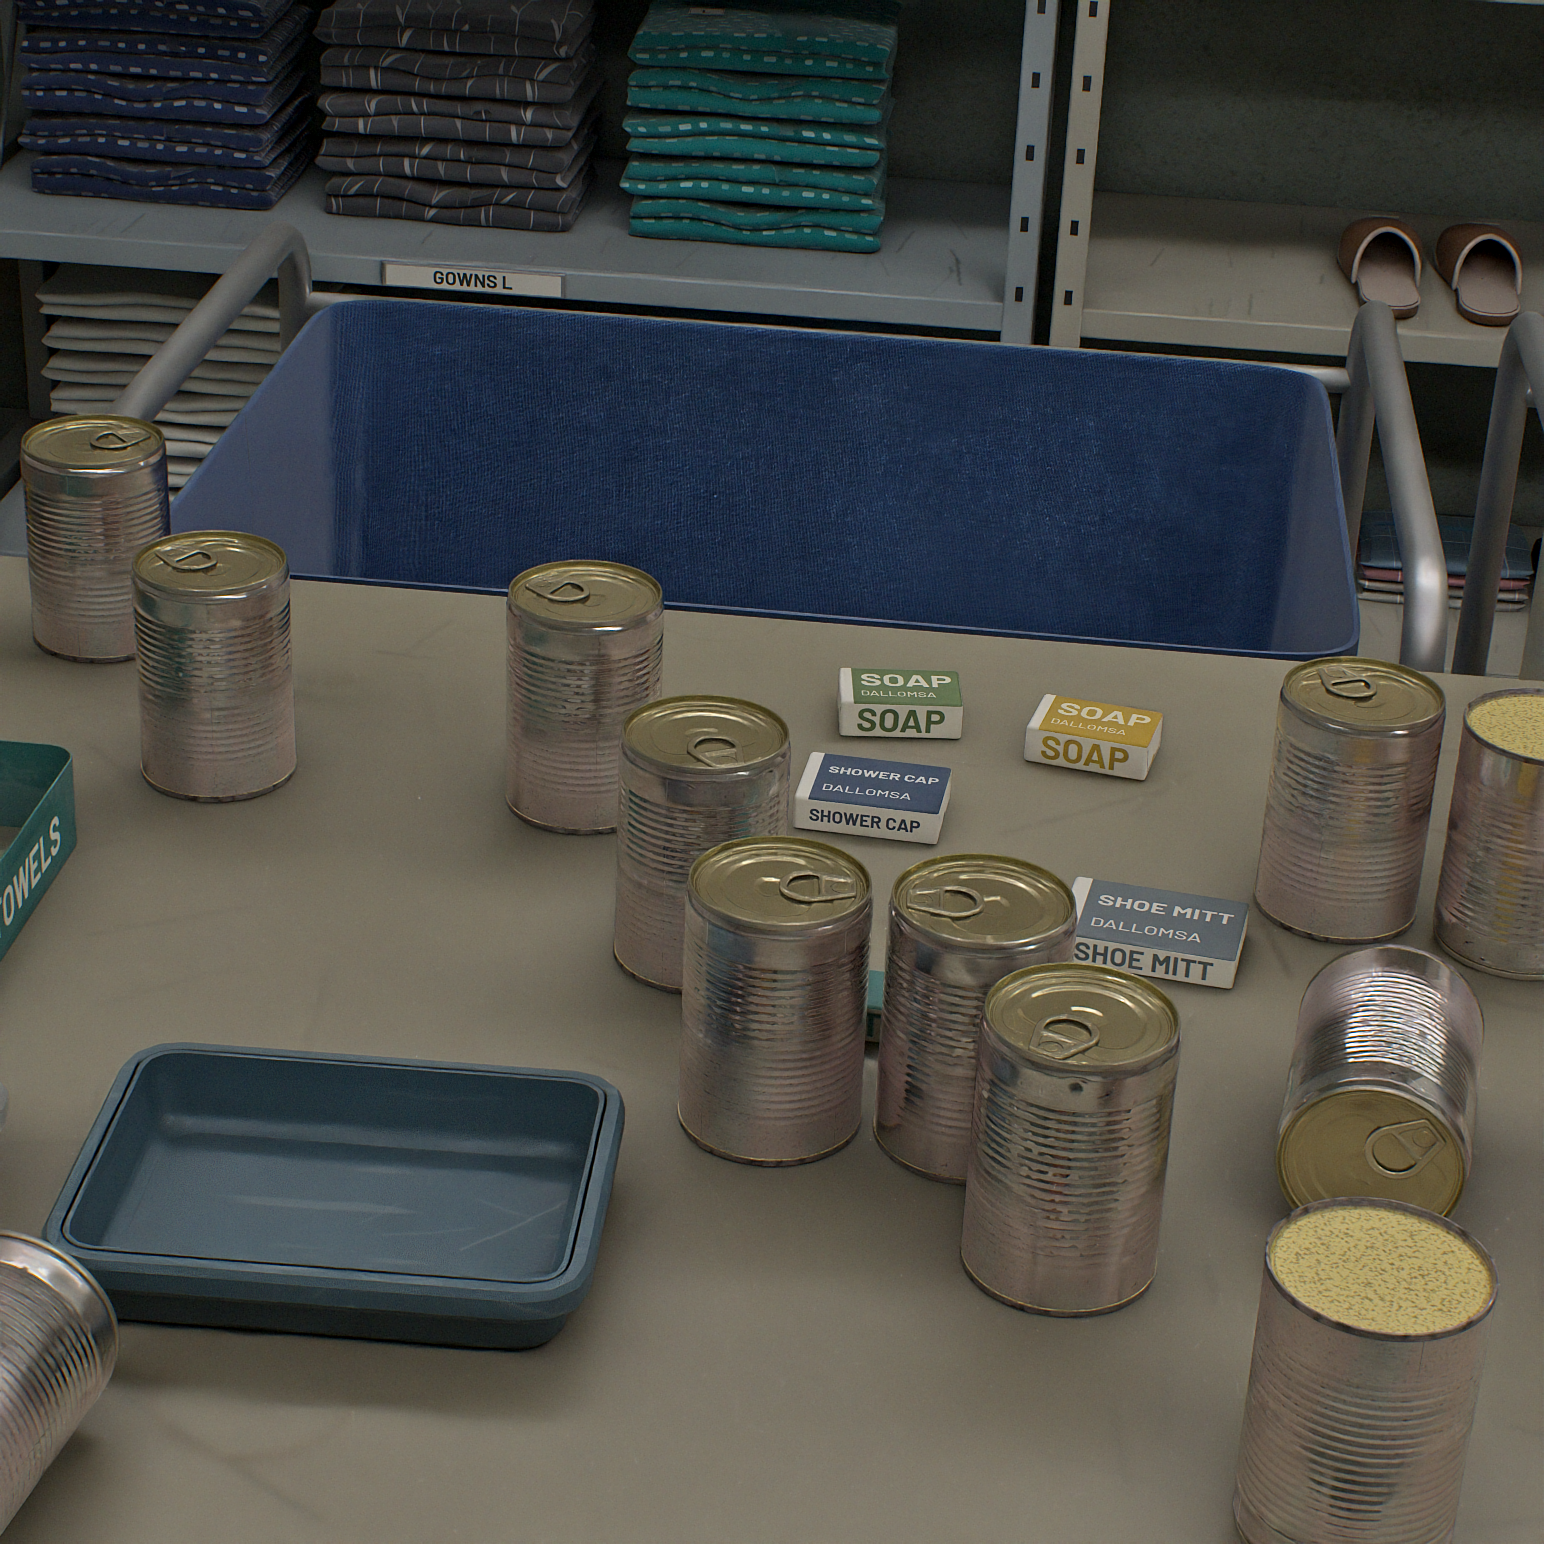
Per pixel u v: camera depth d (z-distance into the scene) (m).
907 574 2.301
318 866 1.444
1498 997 1.382
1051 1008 1.153
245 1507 1.050
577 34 3.446
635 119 3.410
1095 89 3.188
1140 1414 1.113
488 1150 1.236
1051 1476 1.081
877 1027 1.323
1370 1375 0.988
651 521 2.309
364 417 2.289
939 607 2.311
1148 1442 1.100
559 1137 1.237
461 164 3.439
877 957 1.391
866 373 2.237
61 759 1.446
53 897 1.409
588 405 2.273
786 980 1.203
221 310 2.052
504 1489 1.064
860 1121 1.268
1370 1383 0.989
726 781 1.309
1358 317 2.159
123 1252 1.116
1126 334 3.304
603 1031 1.327
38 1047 1.298
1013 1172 1.142
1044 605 2.302
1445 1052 1.211
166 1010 1.328
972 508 2.276
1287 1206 1.232
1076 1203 1.138
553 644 1.438
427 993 1.349
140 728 1.508
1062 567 2.287
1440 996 1.243
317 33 3.389
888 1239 1.201
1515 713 1.393
